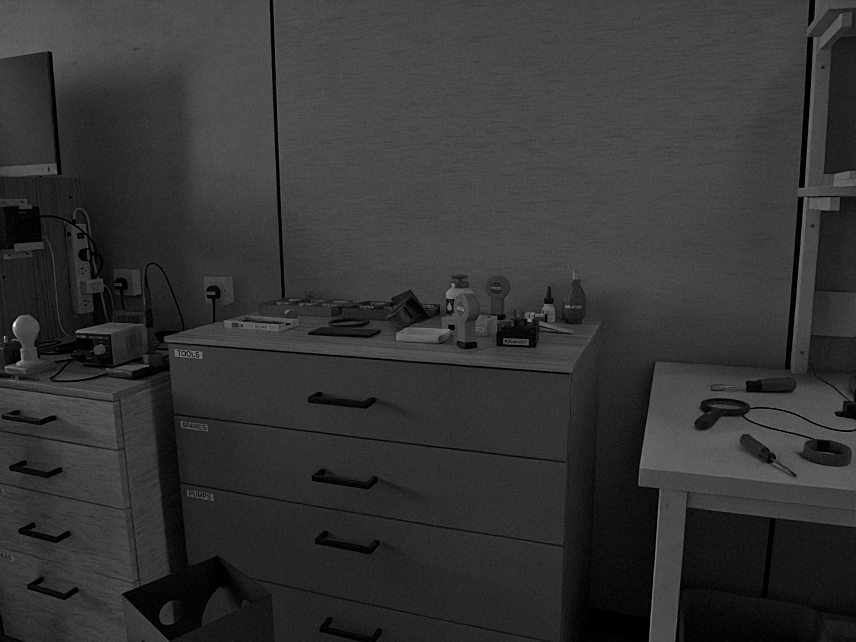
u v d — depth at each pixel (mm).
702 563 1665
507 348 1313
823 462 963
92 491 1498
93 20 2029
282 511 1439
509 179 1672
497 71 1637
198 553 1545
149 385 1521
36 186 1919
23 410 1534
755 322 1531
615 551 1738
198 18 1899
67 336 2047
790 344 1514
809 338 1455
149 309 1623
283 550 1456
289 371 1372
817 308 1465
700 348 1583
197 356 1447
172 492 1615
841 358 1480
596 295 1646
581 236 1635
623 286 1621
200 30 1903
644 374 1638
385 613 1392
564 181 1627
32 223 1859
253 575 1499
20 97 1934
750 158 1477
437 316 1686
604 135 1577
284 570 1465
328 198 1852
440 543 1318
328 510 1397
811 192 1259
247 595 1195
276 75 1844
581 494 1432
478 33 1637
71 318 2063
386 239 1813
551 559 1243
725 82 1469
